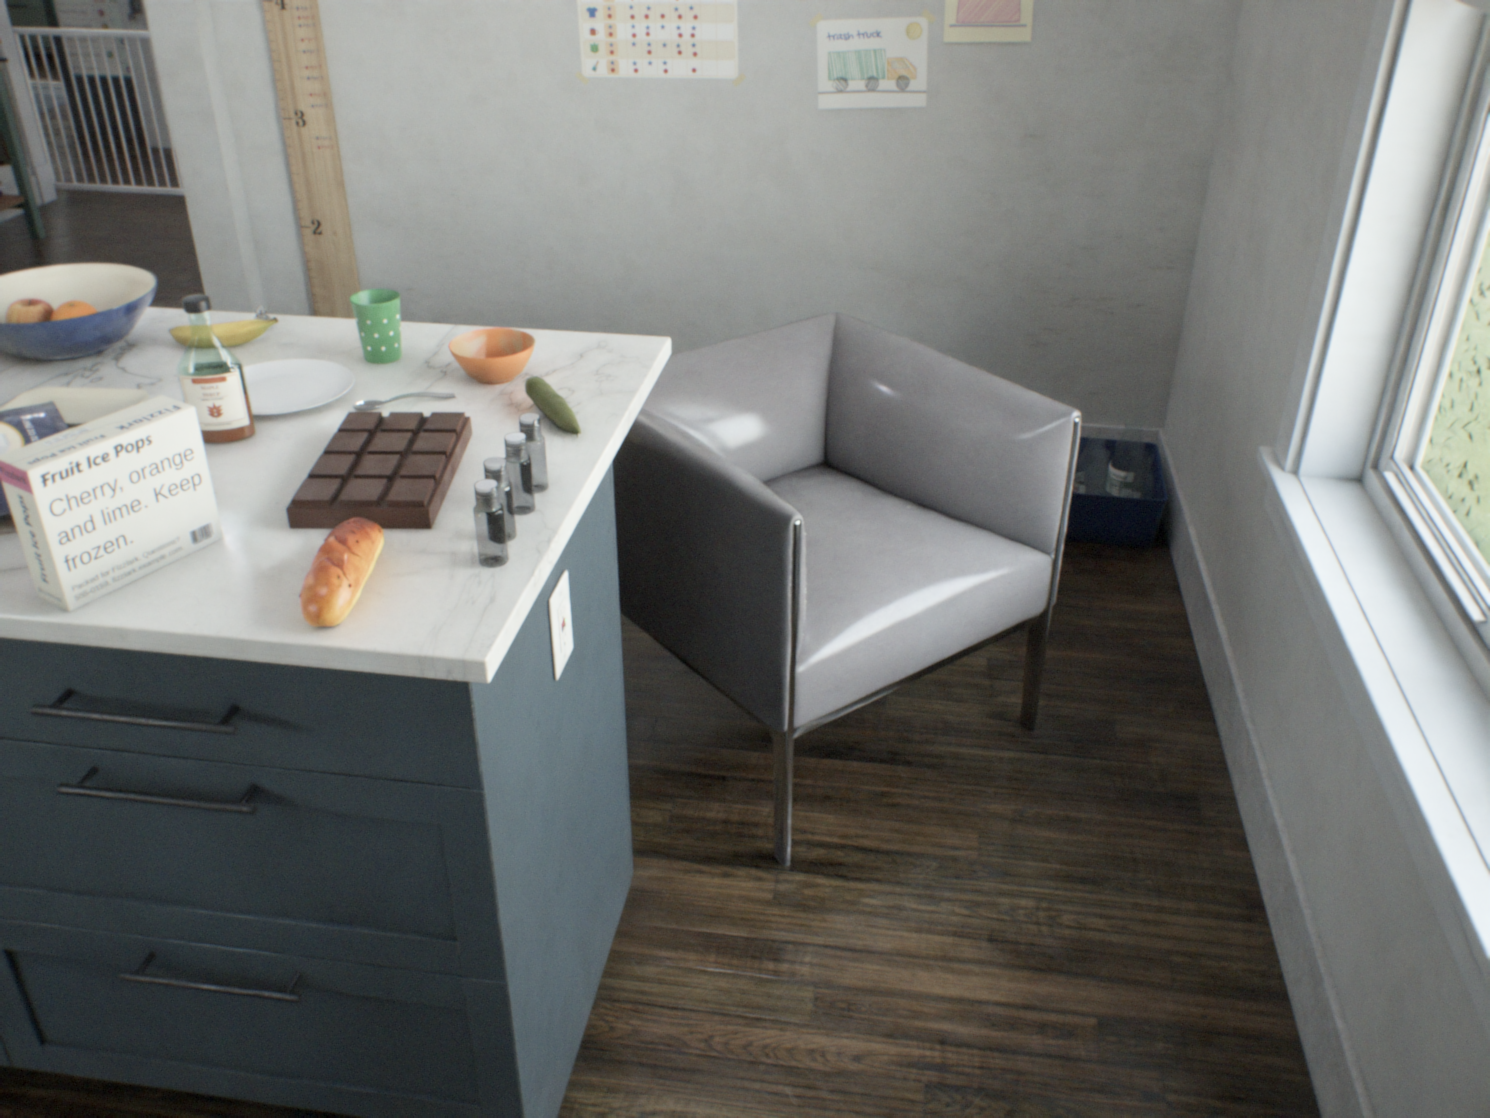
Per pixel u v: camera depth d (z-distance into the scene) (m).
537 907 1.715
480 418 1.857
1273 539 2.484
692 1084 1.963
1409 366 2.177
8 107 5.514
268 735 1.463
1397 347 2.206
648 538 2.366
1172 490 3.424
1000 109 3.350
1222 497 2.926
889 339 2.672
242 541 1.546
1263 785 2.363
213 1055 1.784
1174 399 3.580
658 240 3.662
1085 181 3.405
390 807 1.489
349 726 1.438
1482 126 1.967
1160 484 3.411
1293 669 2.291
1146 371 3.630
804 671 2.182
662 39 3.393
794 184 3.526
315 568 1.390
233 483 1.678
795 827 2.458
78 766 1.535
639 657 2.948
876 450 2.598
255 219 3.820
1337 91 2.302
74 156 7.149
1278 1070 1.987
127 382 1.971
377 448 1.684
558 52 3.451
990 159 3.415
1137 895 2.306
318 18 3.491
